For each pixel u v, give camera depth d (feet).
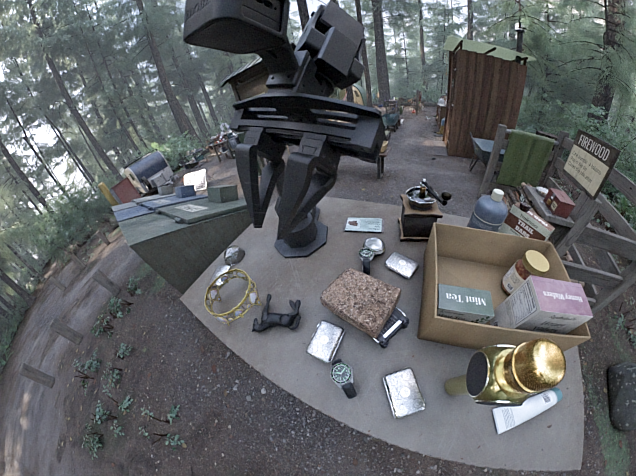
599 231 1.394
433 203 1.585
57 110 16.237
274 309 1.572
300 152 0.404
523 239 1.107
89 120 27.968
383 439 0.751
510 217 1.386
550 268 0.952
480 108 7.854
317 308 1.517
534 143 4.249
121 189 5.546
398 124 19.677
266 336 1.389
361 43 0.403
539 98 15.512
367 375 1.065
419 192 1.640
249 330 1.446
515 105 6.537
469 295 1.067
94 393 2.757
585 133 1.201
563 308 0.546
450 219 2.014
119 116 26.638
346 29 0.361
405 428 0.771
